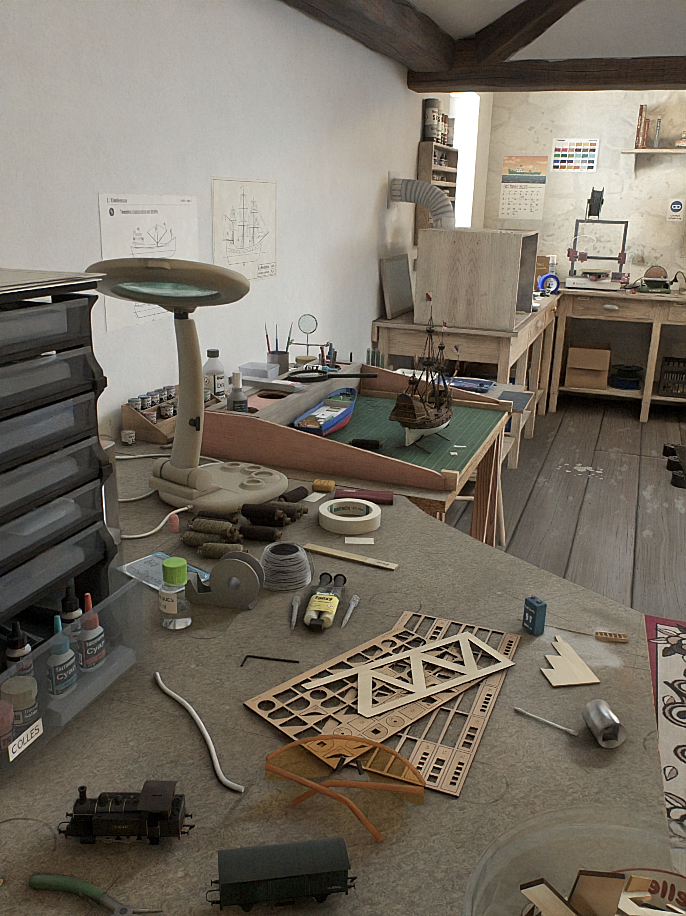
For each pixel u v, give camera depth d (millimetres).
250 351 2540
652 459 4474
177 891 671
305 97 2683
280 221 2624
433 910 660
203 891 672
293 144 2643
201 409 1466
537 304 4400
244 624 1089
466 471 1727
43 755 827
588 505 3765
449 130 4358
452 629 1091
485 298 3484
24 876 682
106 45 1713
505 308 3466
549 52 3419
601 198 5177
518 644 1058
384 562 1275
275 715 901
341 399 2038
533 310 4099
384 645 1042
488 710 915
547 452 4563
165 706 911
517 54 3469
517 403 2284
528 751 853
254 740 859
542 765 833
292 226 2717
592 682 974
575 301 5173
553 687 967
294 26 2539
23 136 1524
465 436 1935
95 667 936
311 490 1589
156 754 833
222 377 2173
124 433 1816
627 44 3282
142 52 1831
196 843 721
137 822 702
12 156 1504
